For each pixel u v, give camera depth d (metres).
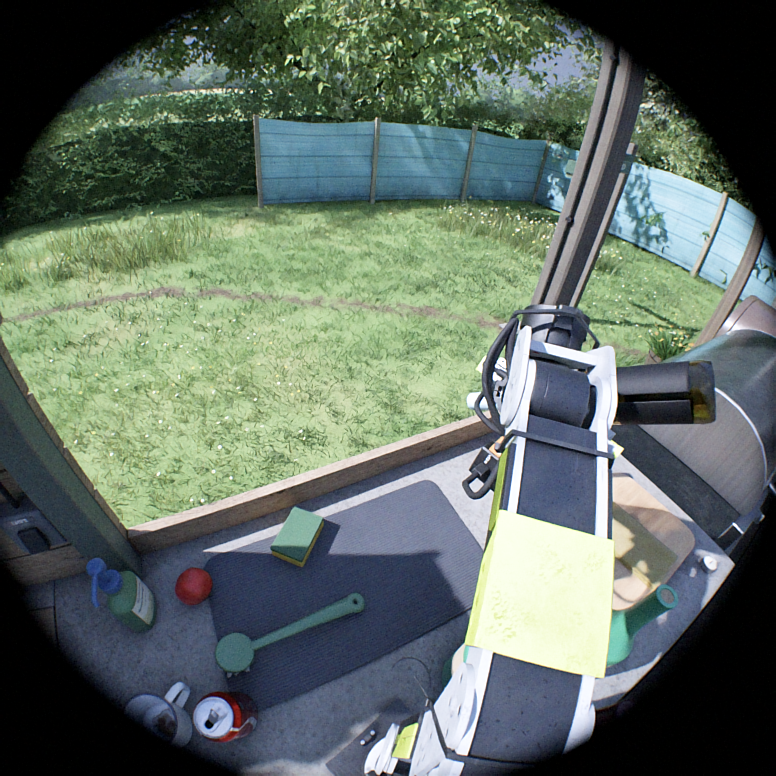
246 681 0.498
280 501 0.722
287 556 0.636
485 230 6.193
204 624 0.559
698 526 0.754
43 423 0.408
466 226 6.479
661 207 6.520
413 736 0.239
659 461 0.918
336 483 0.773
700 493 0.824
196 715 0.381
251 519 0.716
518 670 0.162
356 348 3.398
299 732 0.454
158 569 0.620
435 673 0.531
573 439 0.237
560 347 0.296
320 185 7.283
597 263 5.712
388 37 6.359
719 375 0.801
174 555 0.645
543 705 0.152
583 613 0.173
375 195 7.853
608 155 0.640
